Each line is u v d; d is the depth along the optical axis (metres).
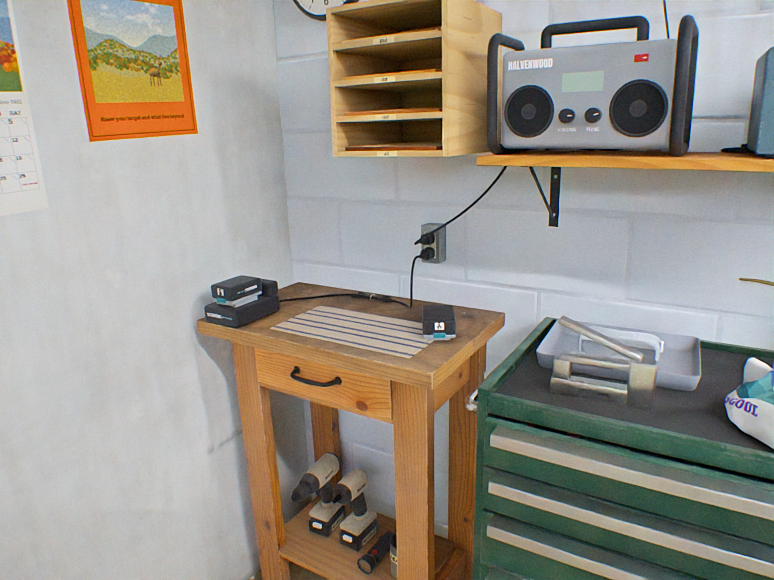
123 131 1.222
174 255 1.387
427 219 1.477
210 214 1.470
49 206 1.103
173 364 1.425
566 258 1.307
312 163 1.631
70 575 1.231
